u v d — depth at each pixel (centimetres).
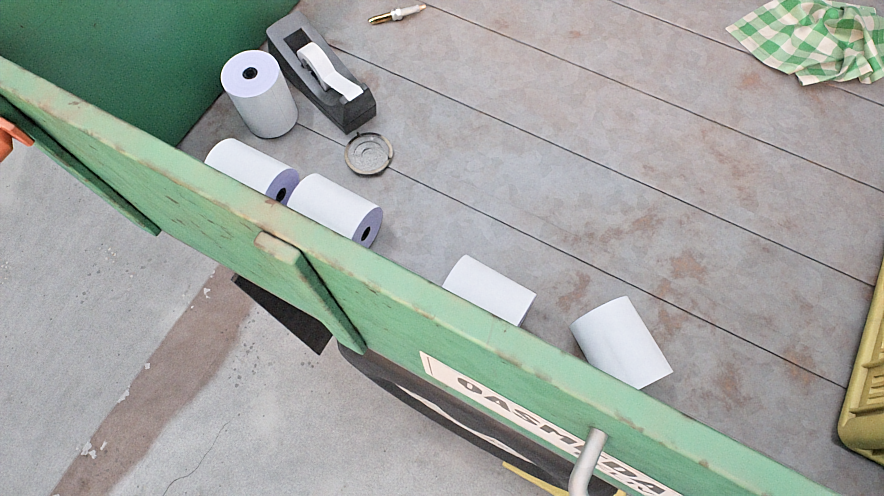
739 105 67.8
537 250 61.1
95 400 110.9
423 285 31.5
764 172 64.2
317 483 104.2
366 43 72.8
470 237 61.9
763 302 58.3
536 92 69.2
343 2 75.6
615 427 30.4
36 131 43.8
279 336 115.2
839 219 61.8
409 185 64.6
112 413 109.9
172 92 62.5
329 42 72.6
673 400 54.8
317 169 65.7
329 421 108.5
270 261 34.8
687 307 58.0
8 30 44.1
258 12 69.2
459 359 36.8
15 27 44.5
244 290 66.7
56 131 41.7
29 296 119.7
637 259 60.5
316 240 32.7
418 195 64.0
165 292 119.4
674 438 28.1
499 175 64.8
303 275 34.3
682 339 57.0
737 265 60.0
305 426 108.2
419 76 70.2
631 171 64.3
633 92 68.9
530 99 68.8
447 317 30.8
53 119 37.9
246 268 53.5
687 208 62.7
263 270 48.5
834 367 55.3
